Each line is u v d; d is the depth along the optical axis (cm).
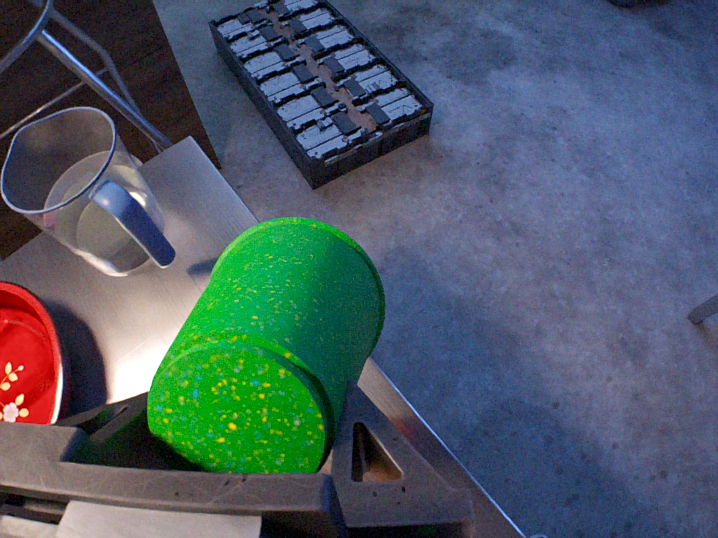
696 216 152.1
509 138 167.2
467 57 188.1
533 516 110.3
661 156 164.7
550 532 108.2
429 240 147.6
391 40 193.1
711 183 159.2
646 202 154.6
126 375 41.3
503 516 35.8
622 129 170.5
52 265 46.7
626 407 122.5
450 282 141.0
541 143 166.3
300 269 14.8
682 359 128.3
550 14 205.0
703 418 119.7
